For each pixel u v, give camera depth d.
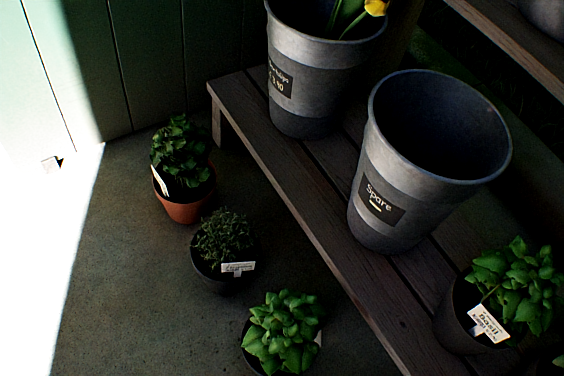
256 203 0.864
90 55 0.705
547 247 0.433
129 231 0.796
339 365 0.704
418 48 1.073
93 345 0.671
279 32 0.584
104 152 0.890
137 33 0.725
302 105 0.678
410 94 0.569
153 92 0.853
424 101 0.578
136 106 0.857
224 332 0.714
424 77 0.549
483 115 0.536
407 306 0.610
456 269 0.659
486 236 0.885
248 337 0.560
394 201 0.520
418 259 0.656
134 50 0.749
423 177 0.457
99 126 0.841
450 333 0.535
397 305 0.610
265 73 0.850
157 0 0.695
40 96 0.708
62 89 0.724
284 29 0.570
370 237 0.621
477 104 0.539
